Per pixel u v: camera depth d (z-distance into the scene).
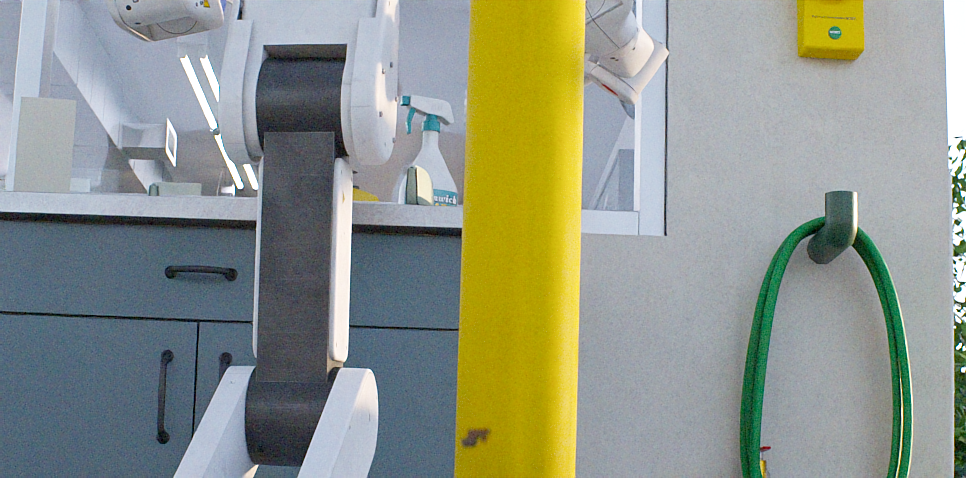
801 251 3.558
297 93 2.513
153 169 9.029
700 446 3.485
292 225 2.510
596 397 3.494
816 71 3.622
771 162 3.586
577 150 1.822
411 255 2.990
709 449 3.485
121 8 2.567
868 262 3.474
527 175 1.783
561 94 1.809
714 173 3.578
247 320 2.962
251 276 2.974
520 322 1.758
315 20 2.559
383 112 2.535
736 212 3.566
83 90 7.130
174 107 8.522
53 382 2.932
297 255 2.505
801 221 3.568
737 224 3.562
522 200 1.779
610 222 3.579
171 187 3.915
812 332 3.531
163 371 2.900
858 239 3.460
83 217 2.962
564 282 1.784
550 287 1.772
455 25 7.183
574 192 1.809
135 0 2.558
